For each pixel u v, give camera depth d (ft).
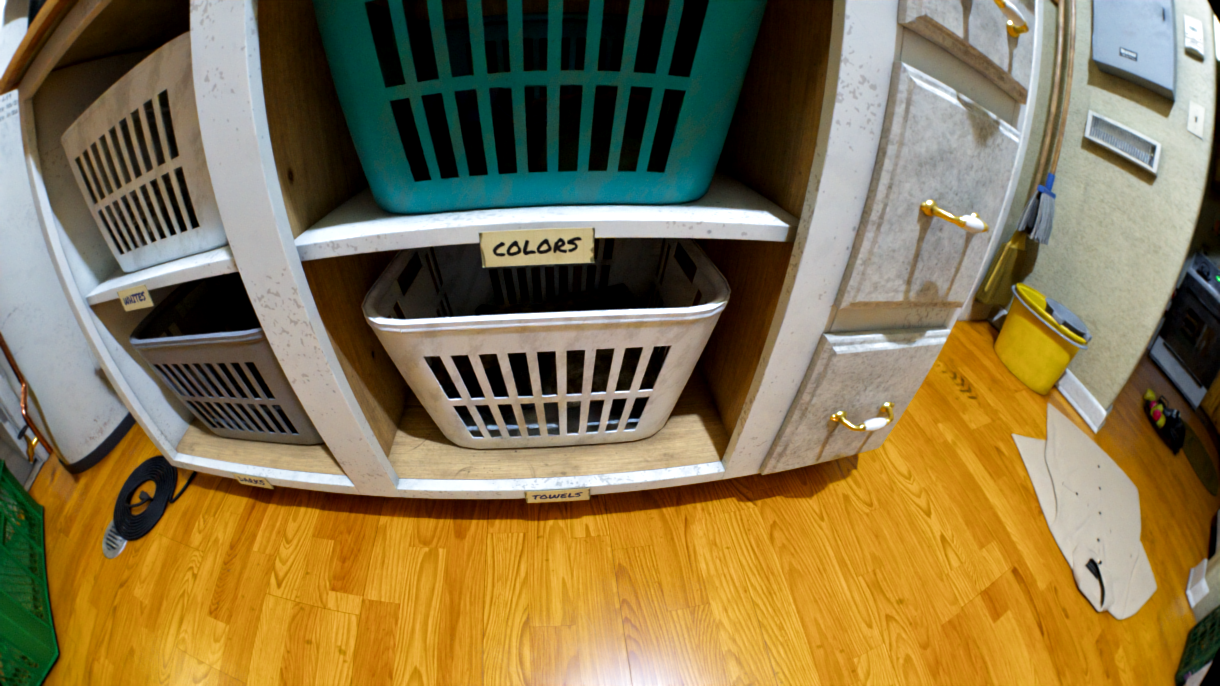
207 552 1.314
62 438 1.007
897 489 1.962
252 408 1.585
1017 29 0.488
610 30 1.760
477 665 1.253
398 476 1.614
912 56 0.701
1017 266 3.060
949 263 1.074
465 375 1.880
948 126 0.768
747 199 1.344
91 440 1.322
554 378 1.844
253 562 1.385
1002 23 0.516
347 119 0.909
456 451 1.768
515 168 1.229
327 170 1.174
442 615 1.427
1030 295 2.894
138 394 1.181
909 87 0.720
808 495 2.007
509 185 1.083
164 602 0.920
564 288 2.970
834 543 1.729
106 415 1.520
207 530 1.426
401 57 0.768
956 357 3.123
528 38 1.736
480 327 1.242
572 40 1.770
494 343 1.303
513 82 0.874
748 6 0.775
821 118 0.878
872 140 0.867
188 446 1.480
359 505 1.848
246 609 1.152
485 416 1.949
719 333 1.986
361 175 1.460
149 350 1.063
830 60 0.771
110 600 0.662
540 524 1.888
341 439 1.335
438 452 1.753
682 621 1.467
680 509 1.979
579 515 1.944
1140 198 1.090
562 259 1.006
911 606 1.323
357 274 1.489
